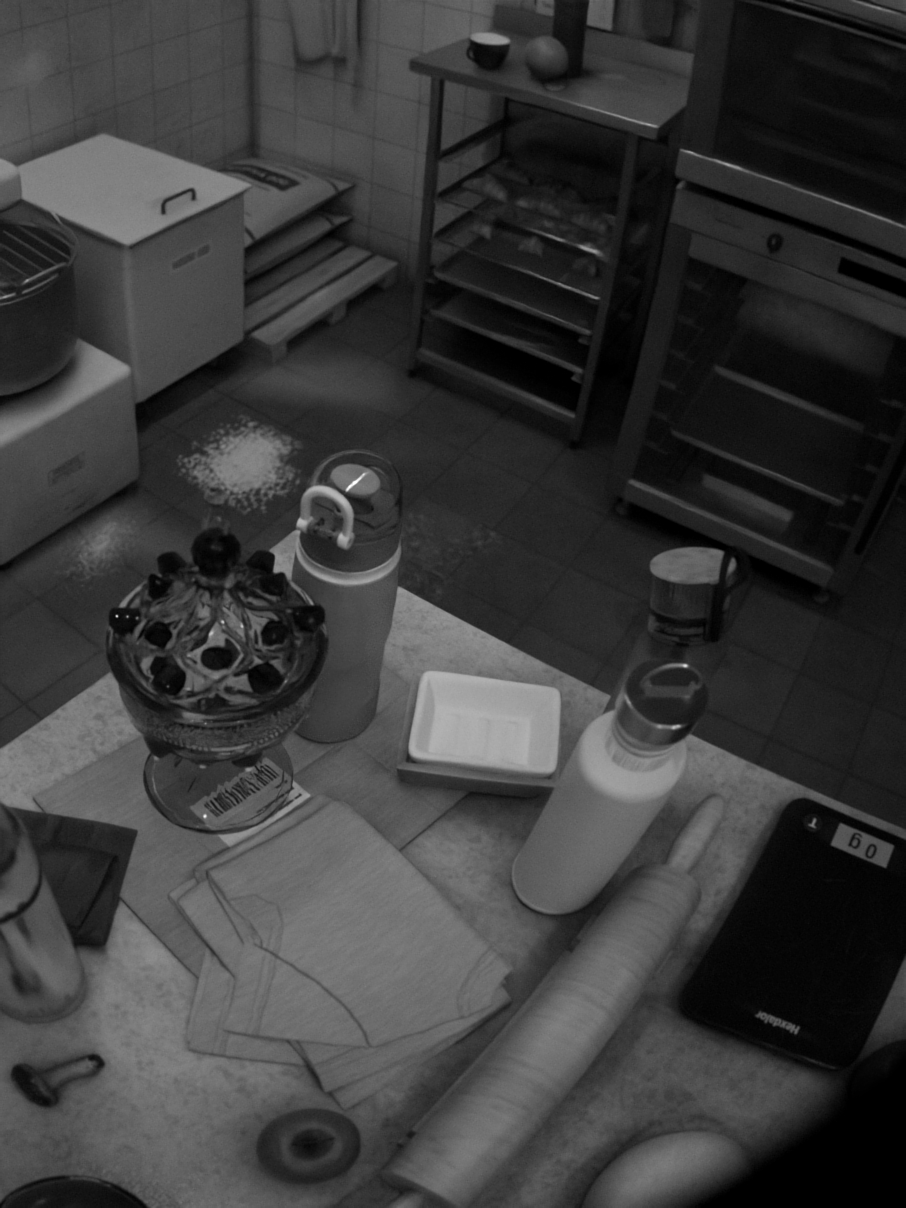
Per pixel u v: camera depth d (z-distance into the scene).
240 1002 0.497
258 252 2.856
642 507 2.113
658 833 0.585
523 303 2.351
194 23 2.930
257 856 0.587
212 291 2.471
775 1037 0.385
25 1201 0.319
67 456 2.033
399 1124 0.406
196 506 2.220
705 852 0.559
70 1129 0.413
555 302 2.349
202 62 3.011
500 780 0.617
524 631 1.825
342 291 2.910
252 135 3.303
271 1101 0.432
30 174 2.526
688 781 0.622
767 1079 0.366
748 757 1.451
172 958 0.539
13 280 2.088
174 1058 0.466
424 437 2.405
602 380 2.570
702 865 0.549
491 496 2.197
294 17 2.856
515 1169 0.358
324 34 2.899
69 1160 0.391
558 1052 0.388
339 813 0.612
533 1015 0.425
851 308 1.497
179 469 2.337
